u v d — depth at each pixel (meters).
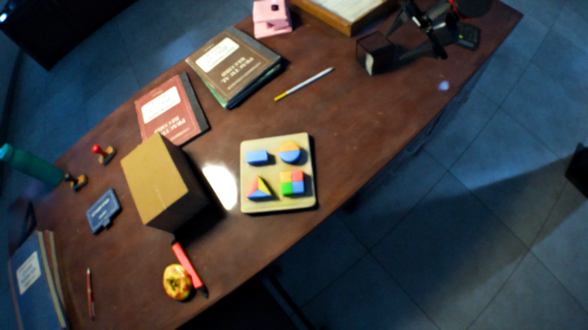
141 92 0.844
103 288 0.516
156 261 0.538
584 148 1.032
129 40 2.425
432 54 0.477
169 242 0.558
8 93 2.529
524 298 0.820
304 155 0.597
